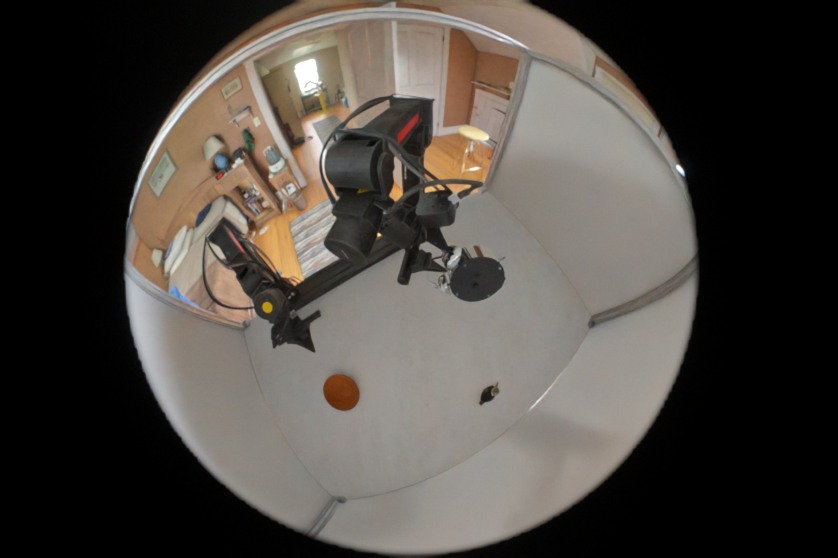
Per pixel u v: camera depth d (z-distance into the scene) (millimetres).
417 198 486
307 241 1723
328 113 3798
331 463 331
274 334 297
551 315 552
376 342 539
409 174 420
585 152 304
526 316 558
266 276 344
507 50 913
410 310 583
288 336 306
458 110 2329
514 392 447
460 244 688
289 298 509
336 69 3287
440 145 2499
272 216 1937
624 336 269
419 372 497
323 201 1968
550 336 518
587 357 386
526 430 323
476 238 700
